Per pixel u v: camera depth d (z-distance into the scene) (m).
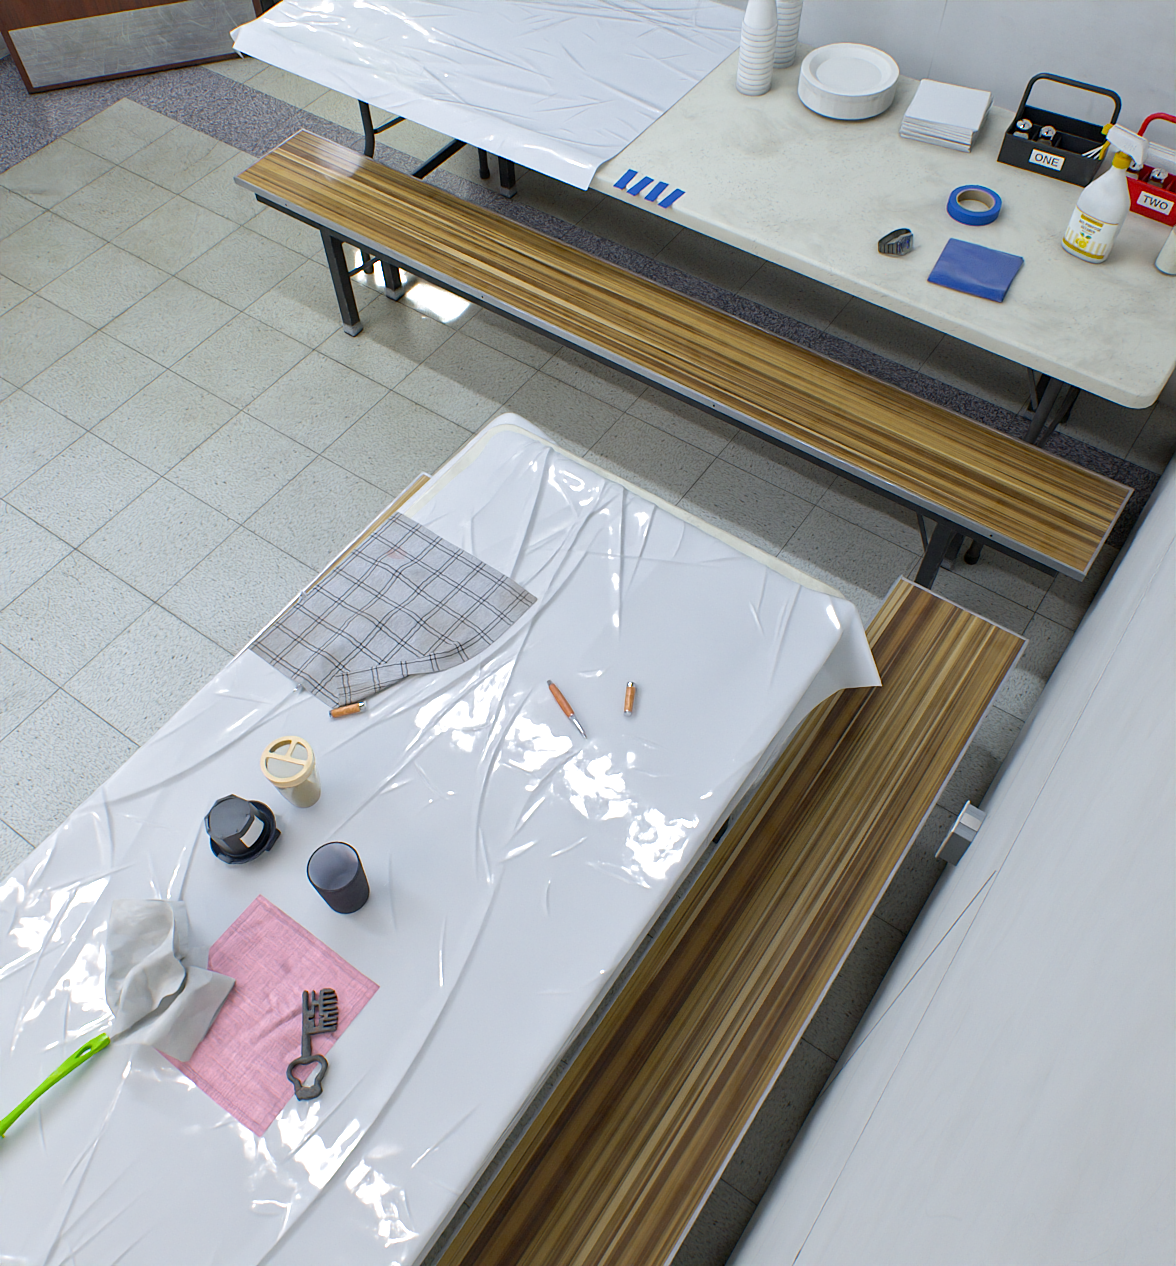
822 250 2.382
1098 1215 0.275
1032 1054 0.455
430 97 2.715
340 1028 1.490
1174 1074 0.278
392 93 2.750
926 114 2.560
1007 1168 0.389
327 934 1.564
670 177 2.539
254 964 1.541
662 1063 1.744
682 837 1.622
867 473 2.421
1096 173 2.512
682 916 1.876
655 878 1.587
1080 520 2.335
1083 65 2.628
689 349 2.653
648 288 2.780
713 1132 1.687
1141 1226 0.245
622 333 2.689
